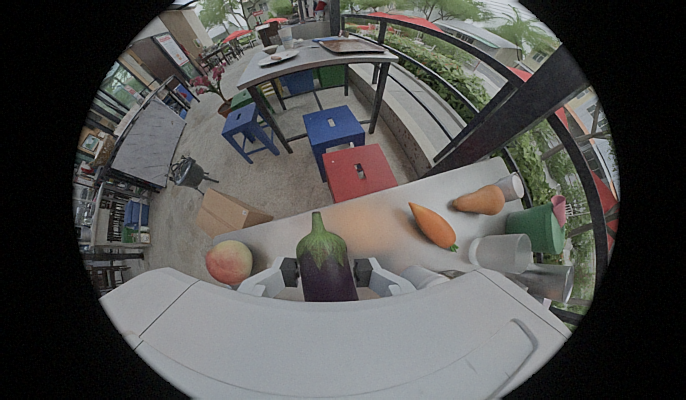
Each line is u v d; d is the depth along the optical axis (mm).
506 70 161
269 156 1113
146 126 617
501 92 234
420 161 949
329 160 590
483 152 343
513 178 165
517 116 171
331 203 998
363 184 560
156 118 749
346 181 564
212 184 1049
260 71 410
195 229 917
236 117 708
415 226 222
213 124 1315
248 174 1069
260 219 811
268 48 483
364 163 586
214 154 1152
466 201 202
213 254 141
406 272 189
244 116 703
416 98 726
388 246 214
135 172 551
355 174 572
